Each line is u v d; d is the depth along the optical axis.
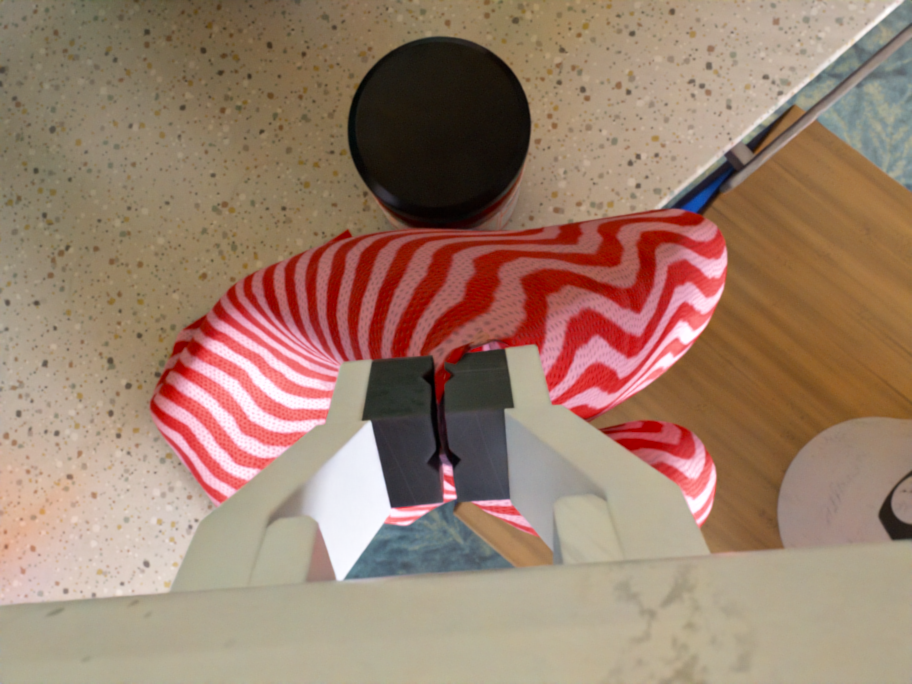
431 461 0.084
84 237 0.293
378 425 0.079
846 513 0.375
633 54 0.280
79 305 0.292
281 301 0.179
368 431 0.078
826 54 0.274
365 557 1.189
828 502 0.392
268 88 0.290
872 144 1.156
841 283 0.438
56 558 0.288
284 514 0.066
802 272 0.440
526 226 0.280
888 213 0.438
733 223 0.444
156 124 0.293
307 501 0.070
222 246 0.289
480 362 0.087
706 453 0.218
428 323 0.106
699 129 0.277
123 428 0.289
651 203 0.277
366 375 0.087
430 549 1.182
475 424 0.079
